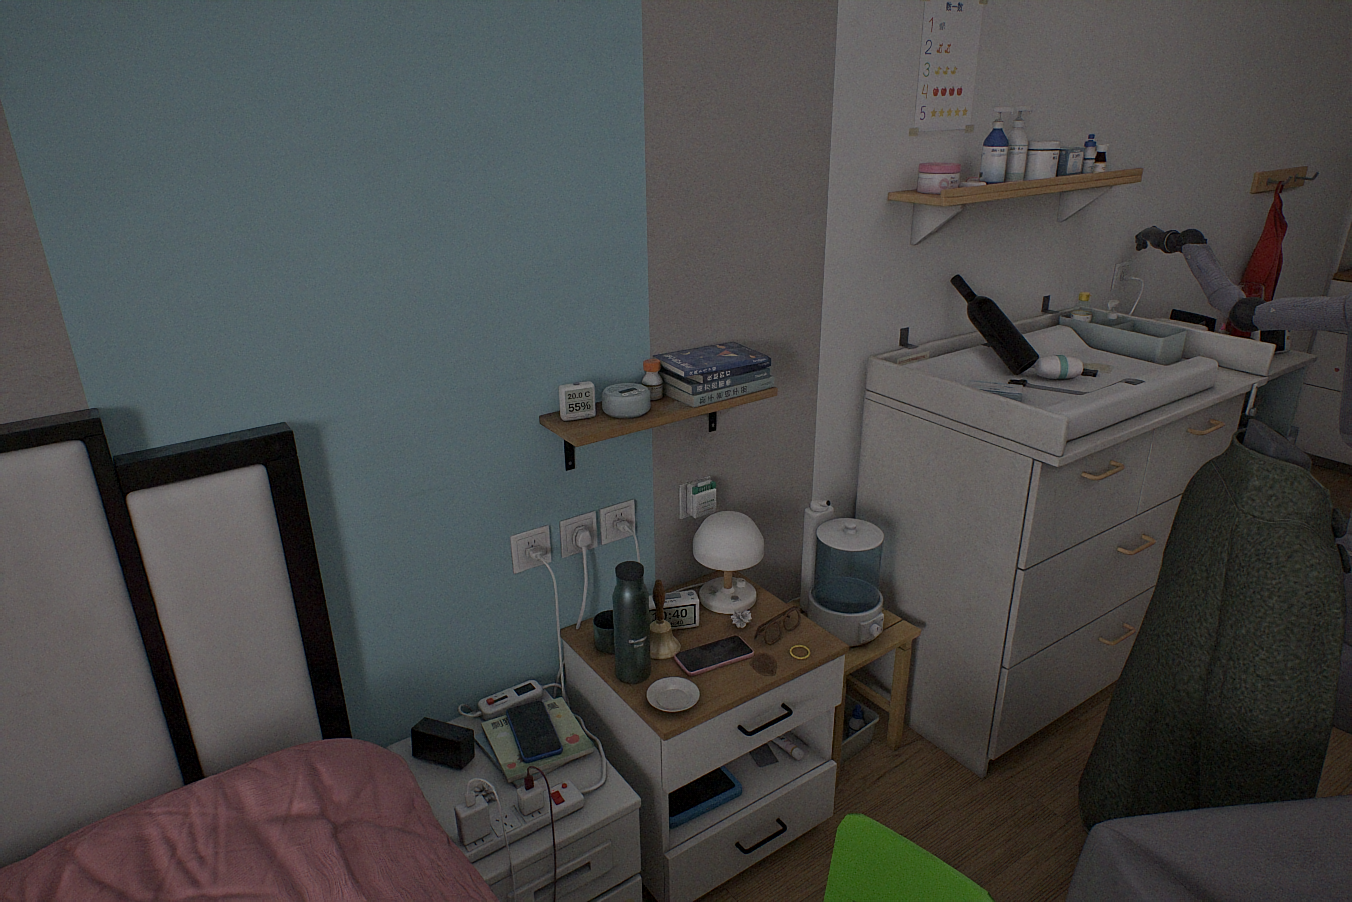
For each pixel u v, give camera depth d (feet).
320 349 4.685
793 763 6.302
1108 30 7.647
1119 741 5.723
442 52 4.571
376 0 4.320
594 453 5.919
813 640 5.975
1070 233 8.264
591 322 5.588
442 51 4.569
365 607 5.306
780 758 6.350
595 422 5.444
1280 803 3.712
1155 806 5.397
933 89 6.658
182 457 4.295
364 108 4.441
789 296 6.485
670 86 5.388
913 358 7.324
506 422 5.463
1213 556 4.904
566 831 4.952
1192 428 7.150
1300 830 3.596
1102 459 6.447
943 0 6.436
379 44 4.389
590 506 6.039
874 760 7.304
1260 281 10.201
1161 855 3.532
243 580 4.594
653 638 5.816
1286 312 7.235
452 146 4.749
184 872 3.684
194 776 4.817
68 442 3.990
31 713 4.196
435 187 4.766
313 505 4.928
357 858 3.930
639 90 5.277
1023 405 5.983
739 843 5.897
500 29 4.702
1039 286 8.244
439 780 5.328
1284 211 10.658
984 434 6.296
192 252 4.206
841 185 6.437
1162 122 8.564
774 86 5.827
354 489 5.035
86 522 4.092
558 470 5.796
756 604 6.397
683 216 5.736
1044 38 7.205
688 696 5.421
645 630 5.450
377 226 4.656
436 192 4.777
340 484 4.979
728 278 6.107
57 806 4.401
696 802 5.900
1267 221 10.084
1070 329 7.988
